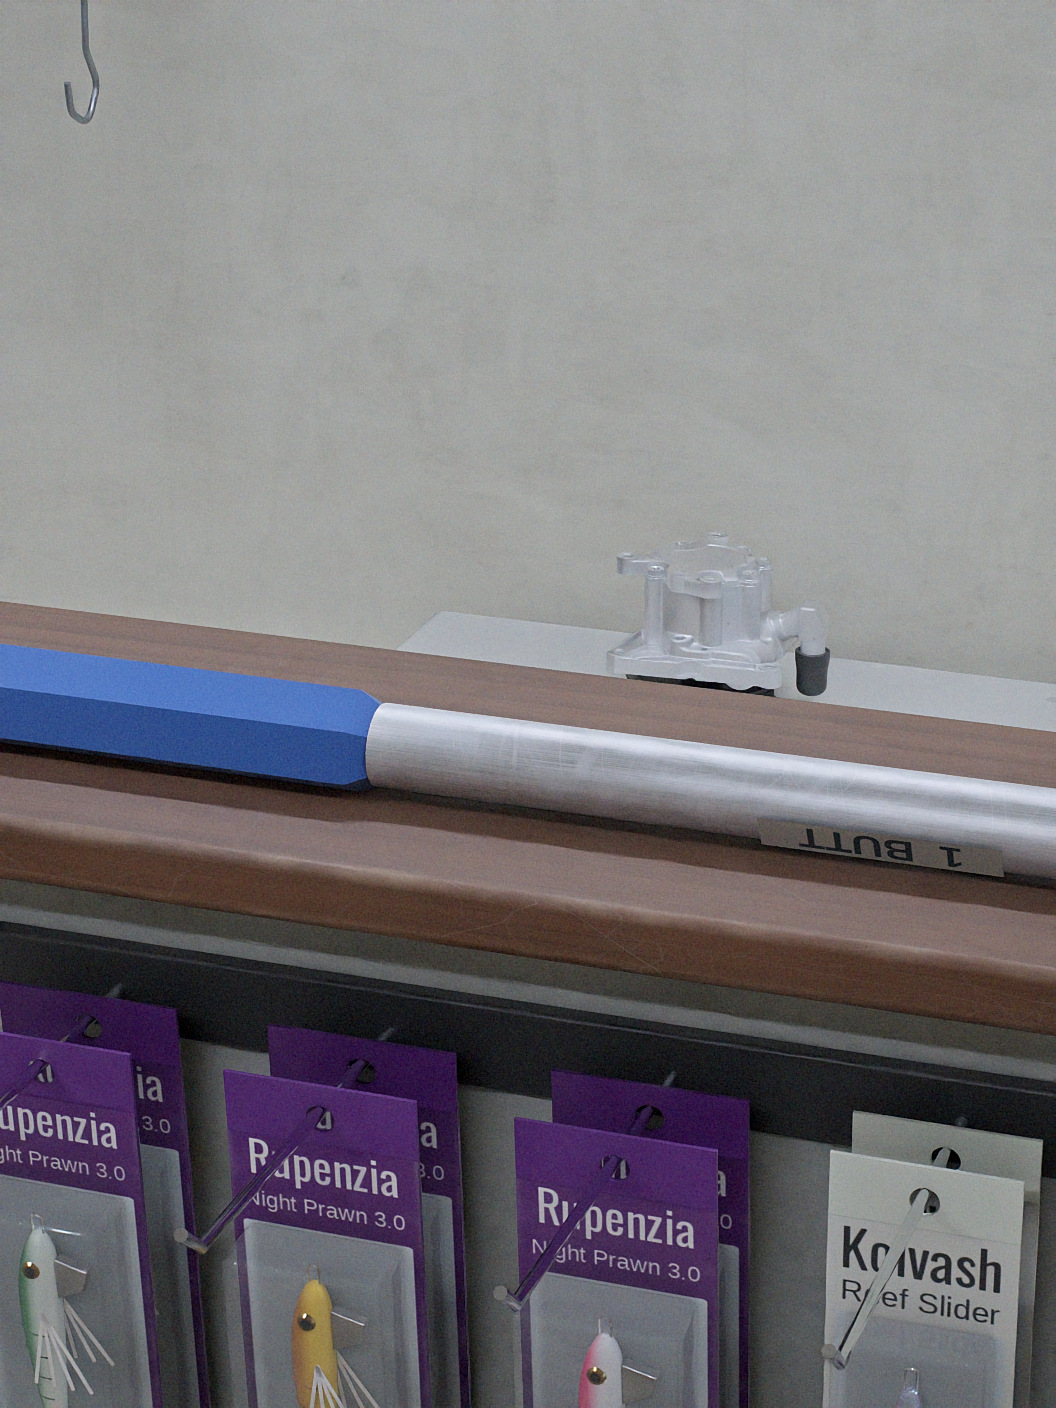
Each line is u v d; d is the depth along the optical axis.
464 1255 1.095
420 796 1.063
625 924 0.987
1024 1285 1.033
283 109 3.048
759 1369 1.103
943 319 2.920
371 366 3.100
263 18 3.026
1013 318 2.900
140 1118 1.112
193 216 3.108
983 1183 0.994
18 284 3.186
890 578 3.009
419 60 2.993
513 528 3.107
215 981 1.111
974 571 2.982
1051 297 2.884
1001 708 2.851
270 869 1.019
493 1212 1.116
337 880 1.013
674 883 1.003
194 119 3.078
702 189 2.950
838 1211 1.013
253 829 1.038
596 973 1.076
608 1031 1.071
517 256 3.023
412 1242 1.056
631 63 2.934
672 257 2.978
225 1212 0.985
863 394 2.963
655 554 2.806
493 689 1.149
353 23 3.002
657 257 2.982
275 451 3.157
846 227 2.921
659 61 2.926
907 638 3.021
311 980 1.100
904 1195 1.004
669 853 1.024
